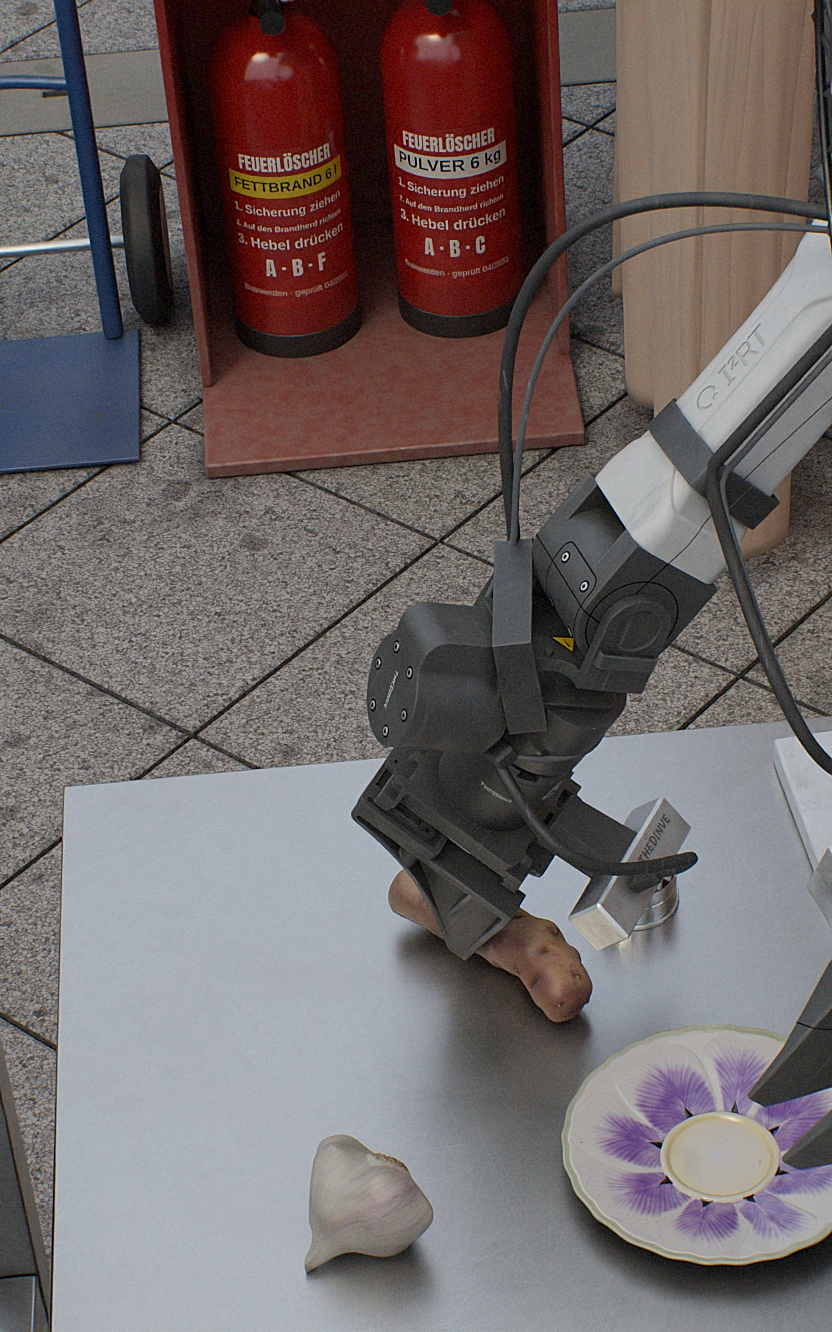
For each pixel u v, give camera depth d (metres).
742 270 3.107
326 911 1.777
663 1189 1.594
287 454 3.591
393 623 3.378
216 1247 1.596
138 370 3.759
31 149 4.189
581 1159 1.601
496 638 1.546
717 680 3.272
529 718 1.559
